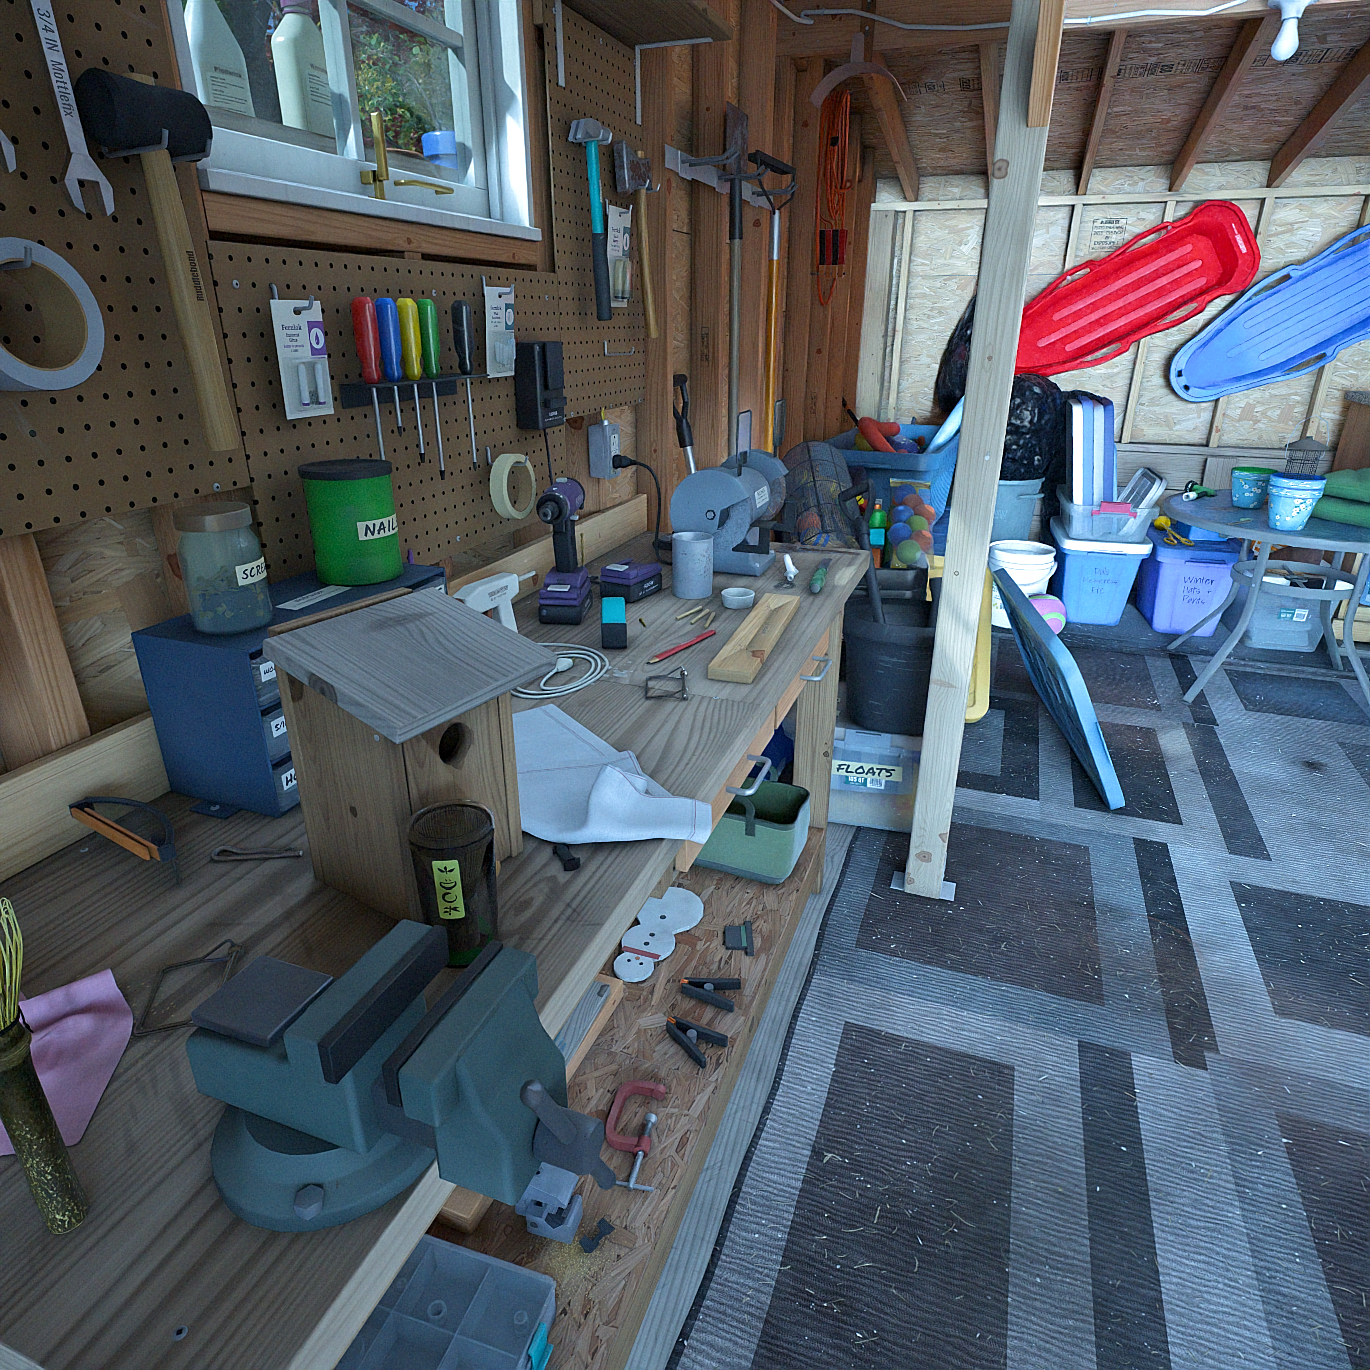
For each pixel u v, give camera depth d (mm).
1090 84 3383
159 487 881
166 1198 510
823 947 2056
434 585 1116
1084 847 2448
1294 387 4285
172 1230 492
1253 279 4118
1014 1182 1498
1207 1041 1793
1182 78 3288
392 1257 502
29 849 813
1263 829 2538
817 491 2769
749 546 1680
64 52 743
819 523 2567
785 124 2773
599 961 742
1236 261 4013
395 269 1159
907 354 4844
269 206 987
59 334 725
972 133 3928
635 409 2211
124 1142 544
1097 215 4313
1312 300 4058
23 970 687
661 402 2180
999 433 1784
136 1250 482
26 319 744
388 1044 503
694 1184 1381
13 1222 496
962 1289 1333
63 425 784
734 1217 1438
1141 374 4414
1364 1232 1418
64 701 845
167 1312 452
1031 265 4486
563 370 1500
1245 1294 1327
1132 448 4547
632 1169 1288
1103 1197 1473
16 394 744
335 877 778
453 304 1234
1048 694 3223
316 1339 445
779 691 1259
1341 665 3663
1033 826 2548
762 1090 1680
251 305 955
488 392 1399
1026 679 3590
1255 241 3960
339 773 717
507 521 1506
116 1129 553
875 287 4652
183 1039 622
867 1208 1453
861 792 2624
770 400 2750
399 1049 440
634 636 1412
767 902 1898
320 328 1011
